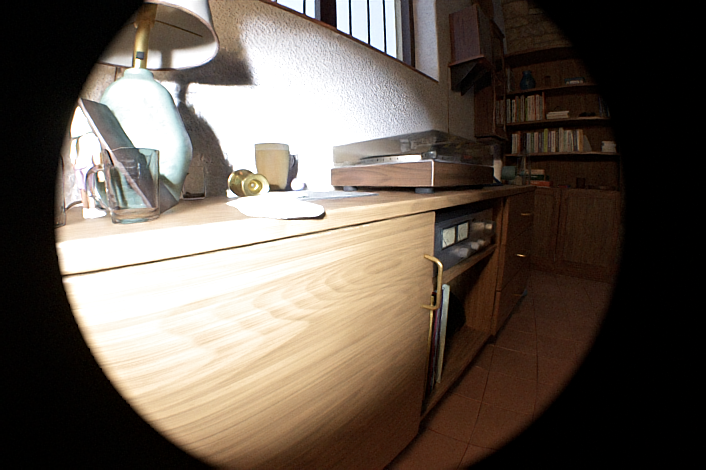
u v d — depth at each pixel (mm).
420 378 499
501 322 949
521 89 2079
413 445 674
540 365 947
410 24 1377
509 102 2107
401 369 440
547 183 1952
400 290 410
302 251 273
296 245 267
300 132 783
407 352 448
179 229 189
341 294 319
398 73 1091
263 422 254
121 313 165
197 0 307
